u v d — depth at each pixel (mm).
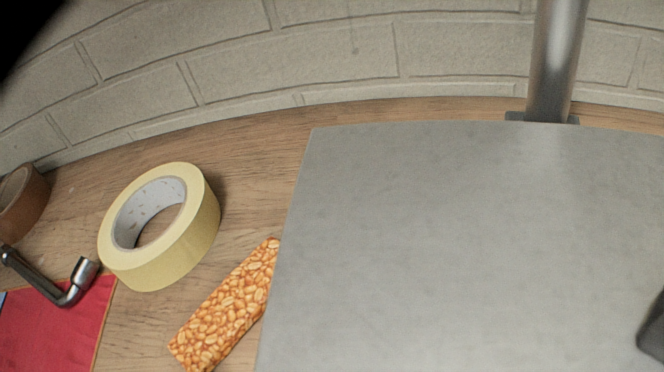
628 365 221
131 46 303
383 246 244
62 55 278
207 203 345
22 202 360
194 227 333
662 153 270
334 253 243
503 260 240
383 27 341
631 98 408
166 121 411
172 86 367
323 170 264
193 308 343
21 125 340
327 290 236
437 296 233
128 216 348
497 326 228
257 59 359
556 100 294
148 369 325
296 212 254
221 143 409
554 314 230
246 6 298
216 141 410
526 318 229
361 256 242
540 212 251
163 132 426
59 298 332
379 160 266
